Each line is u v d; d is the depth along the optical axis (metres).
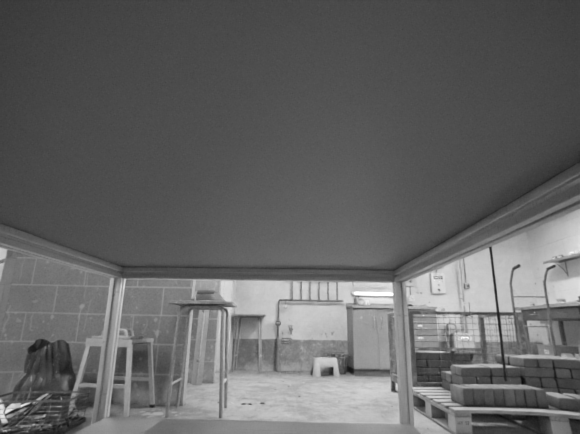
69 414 2.452
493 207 0.848
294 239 1.192
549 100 0.451
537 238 6.239
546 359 2.991
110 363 1.697
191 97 0.459
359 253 1.396
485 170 0.653
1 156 0.630
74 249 1.407
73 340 3.339
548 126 0.508
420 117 0.493
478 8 0.324
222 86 0.437
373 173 0.673
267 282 6.296
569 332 5.488
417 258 1.441
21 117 0.509
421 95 0.447
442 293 6.211
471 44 0.365
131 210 0.916
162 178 0.713
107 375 1.684
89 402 3.207
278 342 5.966
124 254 1.489
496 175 0.673
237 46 0.374
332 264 1.650
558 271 5.727
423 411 3.027
